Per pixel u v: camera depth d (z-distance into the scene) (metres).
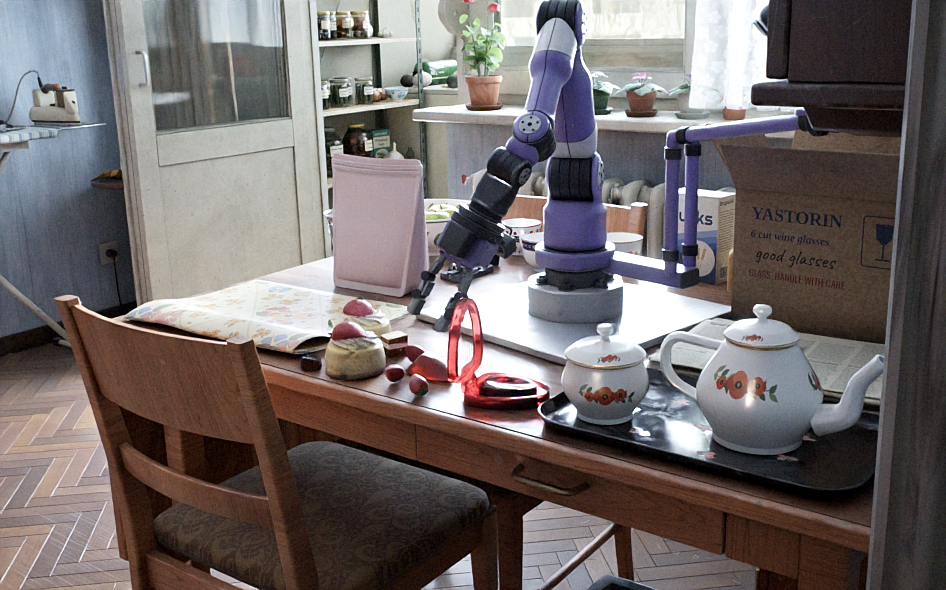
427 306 1.626
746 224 1.462
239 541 1.467
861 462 1.022
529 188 3.210
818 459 1.032
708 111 2.965
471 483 1.698
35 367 3.686
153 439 1.706
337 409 1.383
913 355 0.655
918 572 0.678
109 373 1.349
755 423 1.019
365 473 1.674
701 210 1.695
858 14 0.743
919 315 0.647
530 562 2.284
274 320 1.557
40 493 2.688
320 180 4.306
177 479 1.345
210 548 1.466
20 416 3.225
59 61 3.864
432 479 1.646
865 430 1.099
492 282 1.762
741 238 1.471
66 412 3.248
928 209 0.630
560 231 1.475
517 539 1.685
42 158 3.860
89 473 2.800
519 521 1.682
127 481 1.476
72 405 3.308
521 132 1.237
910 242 0.637
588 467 1.065
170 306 1.579
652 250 2.975
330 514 1.540
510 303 1.584
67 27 3.872
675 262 1.391
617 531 2.041
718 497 0.977
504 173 1.235
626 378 1.107
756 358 1.028
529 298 1.512
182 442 1.620
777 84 0.781
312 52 4.172
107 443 1.449
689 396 1.121
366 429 1.356
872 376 0.991
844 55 0.755
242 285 1.776
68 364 3.710
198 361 1.209
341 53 5.053
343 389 1.274
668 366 1.132
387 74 5.342
